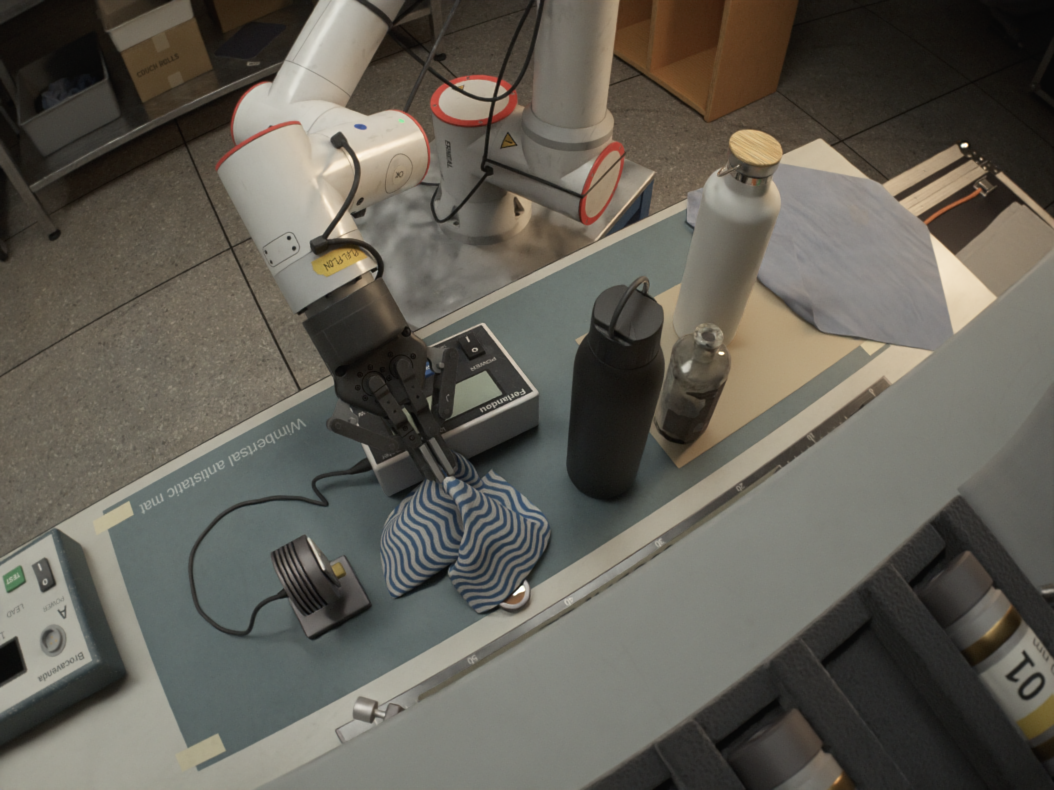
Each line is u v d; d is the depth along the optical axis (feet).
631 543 2.179
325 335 1.789
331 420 1.848
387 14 2.076
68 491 5.495
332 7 1.995
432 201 3.530
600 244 2.824
